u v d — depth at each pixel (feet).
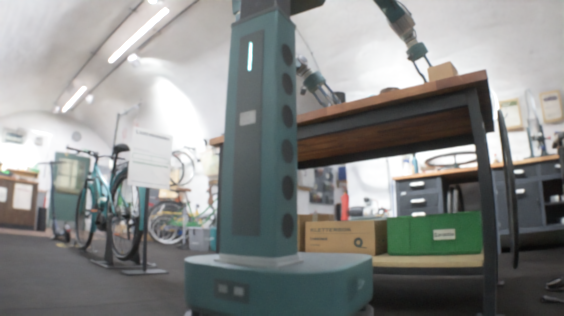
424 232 3.924
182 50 15.077
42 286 3.806
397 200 10.302
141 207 6.733
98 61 16.187
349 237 4.481
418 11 10.026
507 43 9.108
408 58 4.333
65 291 3.789
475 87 3.184
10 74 13.390
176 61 15.929
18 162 20.675
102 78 18.234
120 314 3.175
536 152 9.322
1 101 16.339
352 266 2.156
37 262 5.723
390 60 11.654
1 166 19.421
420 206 9.758
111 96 20.474
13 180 15.171
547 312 2.528
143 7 12.070
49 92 19.313
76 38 13.205
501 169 8.290
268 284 1.921
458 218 3.678
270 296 1.895
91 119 24.503
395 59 11.543
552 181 8.516
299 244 5.019
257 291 1.950
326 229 4.730
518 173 7.934
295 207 2.466
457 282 4.894
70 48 14.056
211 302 2.121
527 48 8.799
